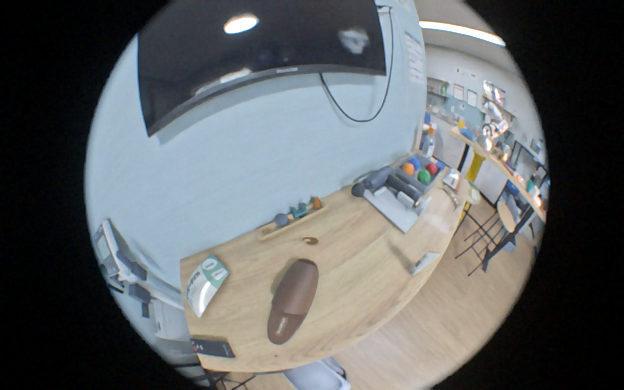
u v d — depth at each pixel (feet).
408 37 0.929
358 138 1.528
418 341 0.967
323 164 1.471
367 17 0.530
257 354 0.386
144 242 0.574
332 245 1.236
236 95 0.742
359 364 0.966
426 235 1.111
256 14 0.310
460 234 2.976
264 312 0.752
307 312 0.751
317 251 1.203
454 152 5.031
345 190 1.777
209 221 1.093
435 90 5.154
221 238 1.262
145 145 0.420
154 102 0.276
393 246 1.123
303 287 0.832
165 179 0.666
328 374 0.563
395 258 1.026
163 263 0.839
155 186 0.607
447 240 0.975
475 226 2.849
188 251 1.064
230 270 1.038
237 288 0.901
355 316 0.701
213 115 0.723
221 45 0.362
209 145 0.812
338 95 1.126
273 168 1.206
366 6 0.429
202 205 0.984
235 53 0.447
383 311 0.681
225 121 0.798
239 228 1.332
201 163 0.833
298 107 1.027
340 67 0.795
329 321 0.696
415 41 1.003
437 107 6.005
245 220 1.324
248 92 0.775
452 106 4.859
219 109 0.727
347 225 1.387
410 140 2.226
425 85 1.676
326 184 1.650
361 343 1.529
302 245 1.263
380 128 1.629
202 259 1.083
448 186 1.562
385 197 1.565
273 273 1.050
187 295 0.586
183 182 0.792
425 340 0.874
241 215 1.269
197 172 0.842
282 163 1.227
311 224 1.442
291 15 0.404
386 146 1.891
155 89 0.234
